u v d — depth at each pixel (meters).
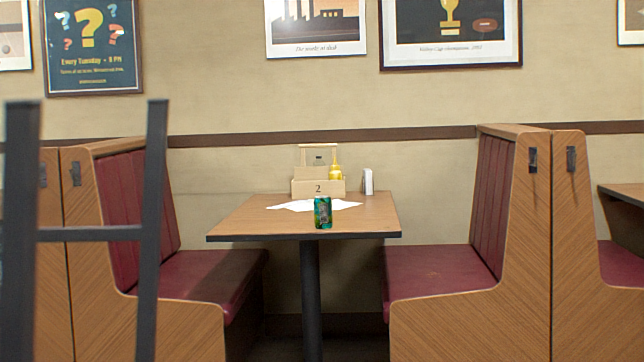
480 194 3.318
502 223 2.764
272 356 3.408
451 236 3.591
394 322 2.502
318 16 3.503
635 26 3.402
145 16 3.580
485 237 3.092
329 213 2.564
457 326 2.488
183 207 3.672
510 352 2.485
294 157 3.604
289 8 3.508
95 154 2.665
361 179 3.592
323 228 2.565
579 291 2.445
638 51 3.431
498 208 2.869
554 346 2.472
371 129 3.555
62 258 2.563
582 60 3.455
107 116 3.649
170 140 3.632
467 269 3.019
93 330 2.584
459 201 3.570
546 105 3.490
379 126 3.558
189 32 3.574
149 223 0.949
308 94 3.565
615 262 3.031
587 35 3.440
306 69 3.553
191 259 3.420
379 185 3.589
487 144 3.254
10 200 0.575
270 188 3.630
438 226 3.590
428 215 3.588
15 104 0.565
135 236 0.958
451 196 3.570
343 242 3.633
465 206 3.570
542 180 2.414
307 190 3.377
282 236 2.527
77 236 0.965
